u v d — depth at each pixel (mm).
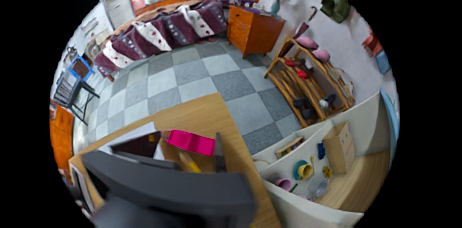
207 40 1129
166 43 799
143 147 83
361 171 109
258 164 504
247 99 824
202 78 876
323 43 405
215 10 664
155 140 108
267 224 85
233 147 130
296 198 86
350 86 355
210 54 1007
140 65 935
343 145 221
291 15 464
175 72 891
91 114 654
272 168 283
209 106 148
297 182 263
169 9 602
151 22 536
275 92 872
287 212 91
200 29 849
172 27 693
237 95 831
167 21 602
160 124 134
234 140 133
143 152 81
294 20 483
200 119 140
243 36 751
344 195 104
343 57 311
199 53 1009
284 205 98
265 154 616
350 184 119
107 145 109
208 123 139
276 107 817
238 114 773
